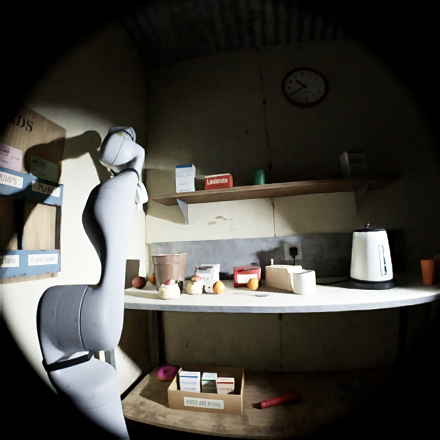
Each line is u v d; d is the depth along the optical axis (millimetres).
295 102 1105
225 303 667
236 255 1104
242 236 1124
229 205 1154
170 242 1183
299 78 1126
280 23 1064
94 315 234
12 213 505
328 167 1071
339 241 1012
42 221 604
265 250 1078
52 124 639
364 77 1070
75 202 750
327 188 950
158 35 1117
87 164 816
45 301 228
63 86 676
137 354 1048
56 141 660
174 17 1017
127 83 1099
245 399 804
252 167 1149
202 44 1202
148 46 1198
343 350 969
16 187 496
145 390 869
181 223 1199
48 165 627
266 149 1144
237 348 1073
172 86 1303
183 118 1262
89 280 791
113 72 972
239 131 1184
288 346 1025
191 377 841
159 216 1230
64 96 687
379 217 998
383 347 929
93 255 825
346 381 838
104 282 266
